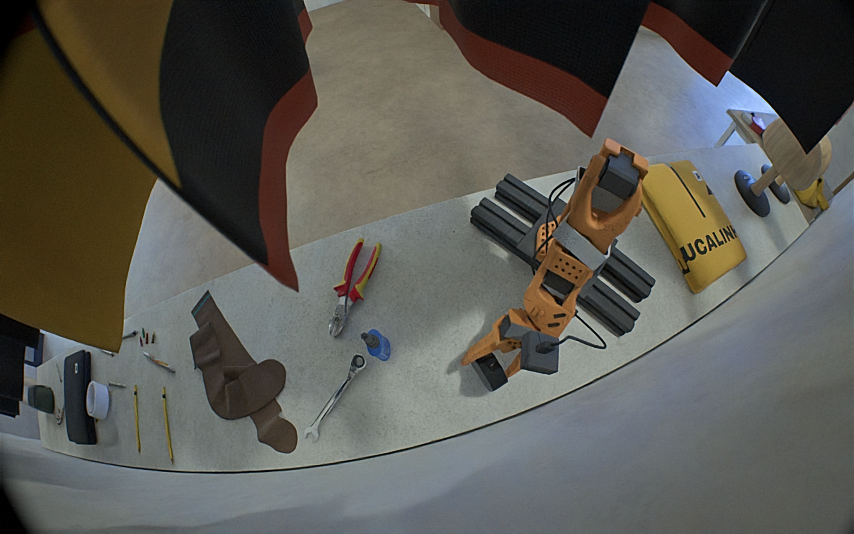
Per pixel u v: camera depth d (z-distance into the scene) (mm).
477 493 150
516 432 302
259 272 530
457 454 286
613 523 67
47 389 341
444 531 107
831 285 96
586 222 273
